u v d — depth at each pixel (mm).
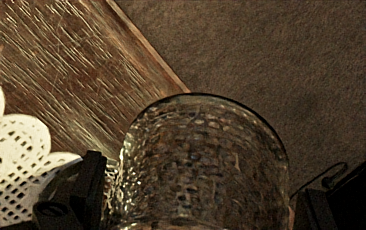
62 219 223
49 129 433
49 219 223
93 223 245
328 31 1726
